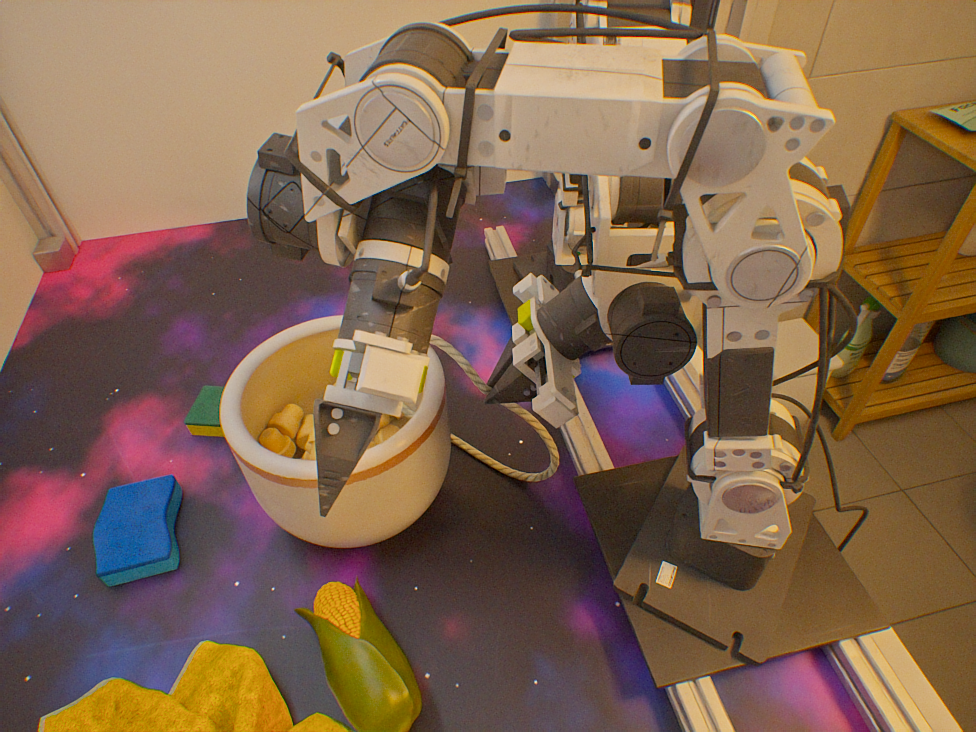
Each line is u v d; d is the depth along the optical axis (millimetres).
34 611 587
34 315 890
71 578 610
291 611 581
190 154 964
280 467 492
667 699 521
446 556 616
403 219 364
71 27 821
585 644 554
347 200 339
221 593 595
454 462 695
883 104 1393
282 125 965
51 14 807
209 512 658
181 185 993
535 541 625
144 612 584
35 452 719
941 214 1679
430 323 379
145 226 1026
